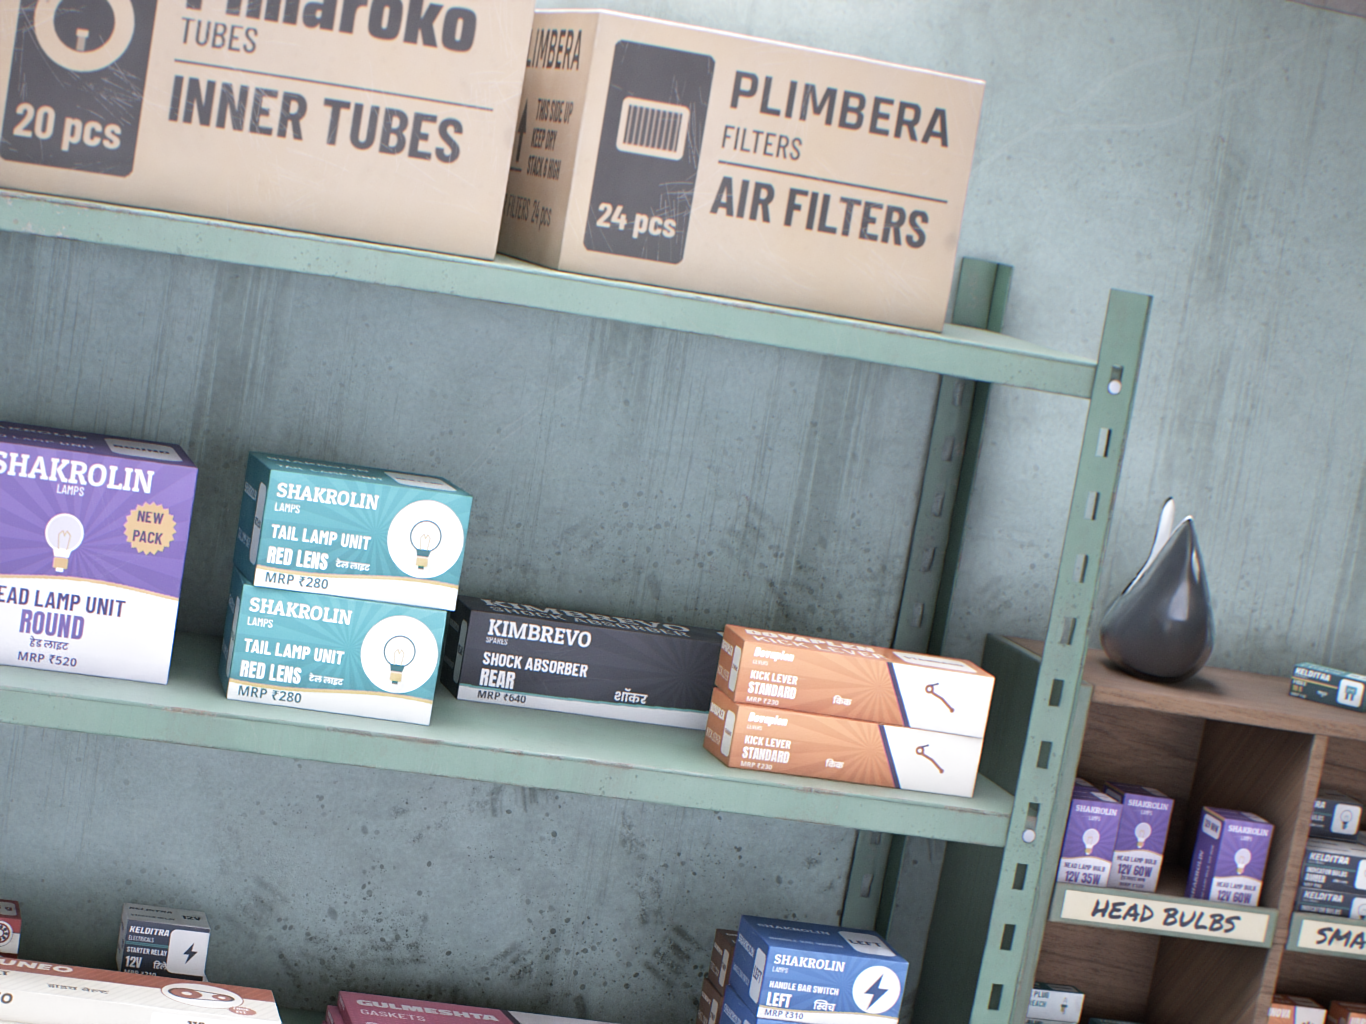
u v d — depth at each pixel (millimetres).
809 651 2550
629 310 2410
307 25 2357
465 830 2869
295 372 2743
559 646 2662
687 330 2421
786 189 2462
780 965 2609
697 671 2689
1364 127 2835
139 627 2499
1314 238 2854
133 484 2470
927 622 2881
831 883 2936
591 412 2792
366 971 2887
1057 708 2540
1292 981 3024
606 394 2790
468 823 2868
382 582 2492
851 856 2933
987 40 2762
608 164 2428
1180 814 2961
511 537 2809
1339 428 2904
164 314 2713
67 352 2708
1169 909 2731
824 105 2450
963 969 2862
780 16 2729
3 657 2488
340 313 2736
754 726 2549
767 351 2802
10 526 2463
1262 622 2940
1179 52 2791
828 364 2814
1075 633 2527
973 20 2756
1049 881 2710
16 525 2464
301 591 2482
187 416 2738
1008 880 2570
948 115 2473
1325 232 2854
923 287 2505
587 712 2681
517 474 2795
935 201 2489
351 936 2877
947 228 2496
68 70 2344
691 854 2908
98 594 2487
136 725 2431
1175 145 2812
